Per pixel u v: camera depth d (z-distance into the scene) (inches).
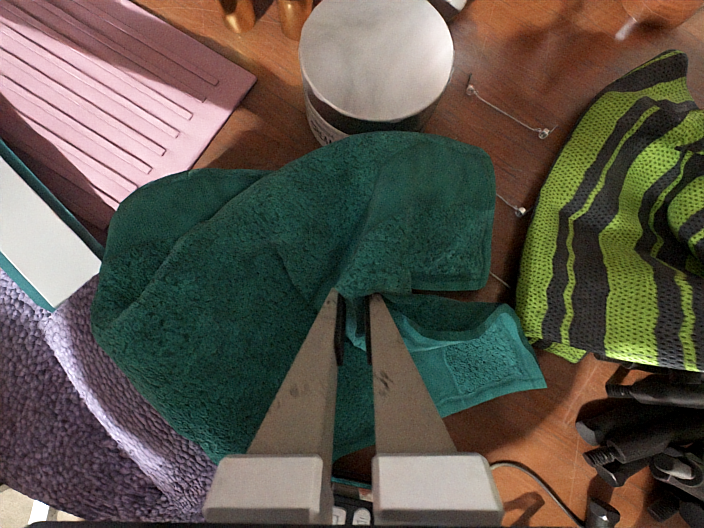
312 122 5.97
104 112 6.30
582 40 7.07
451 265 5.59
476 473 2.29
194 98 6.42
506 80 6.87
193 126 6.36
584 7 7.19
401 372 3.31
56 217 5.46
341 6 5.12
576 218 6.14
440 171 4.82
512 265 6.29
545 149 6.67
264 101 6.62
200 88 6.48
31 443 4.94
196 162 6.38
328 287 5.36
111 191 6.12
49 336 4.81
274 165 6.43
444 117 6.70
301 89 6.68
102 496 4.87
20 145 6.15
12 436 4.95
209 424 3.95
